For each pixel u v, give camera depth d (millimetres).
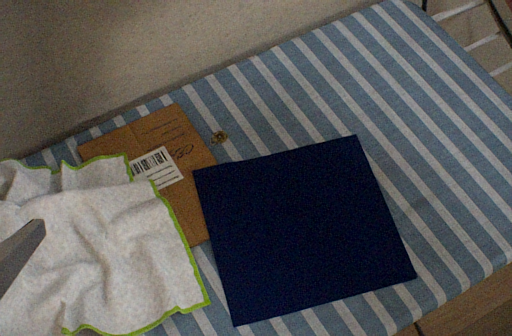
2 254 271
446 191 781
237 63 898
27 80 796
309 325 697
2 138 836
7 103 803
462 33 1194
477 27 1205
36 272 733
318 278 724
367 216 763
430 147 816
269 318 701
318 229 756
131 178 794
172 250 741
